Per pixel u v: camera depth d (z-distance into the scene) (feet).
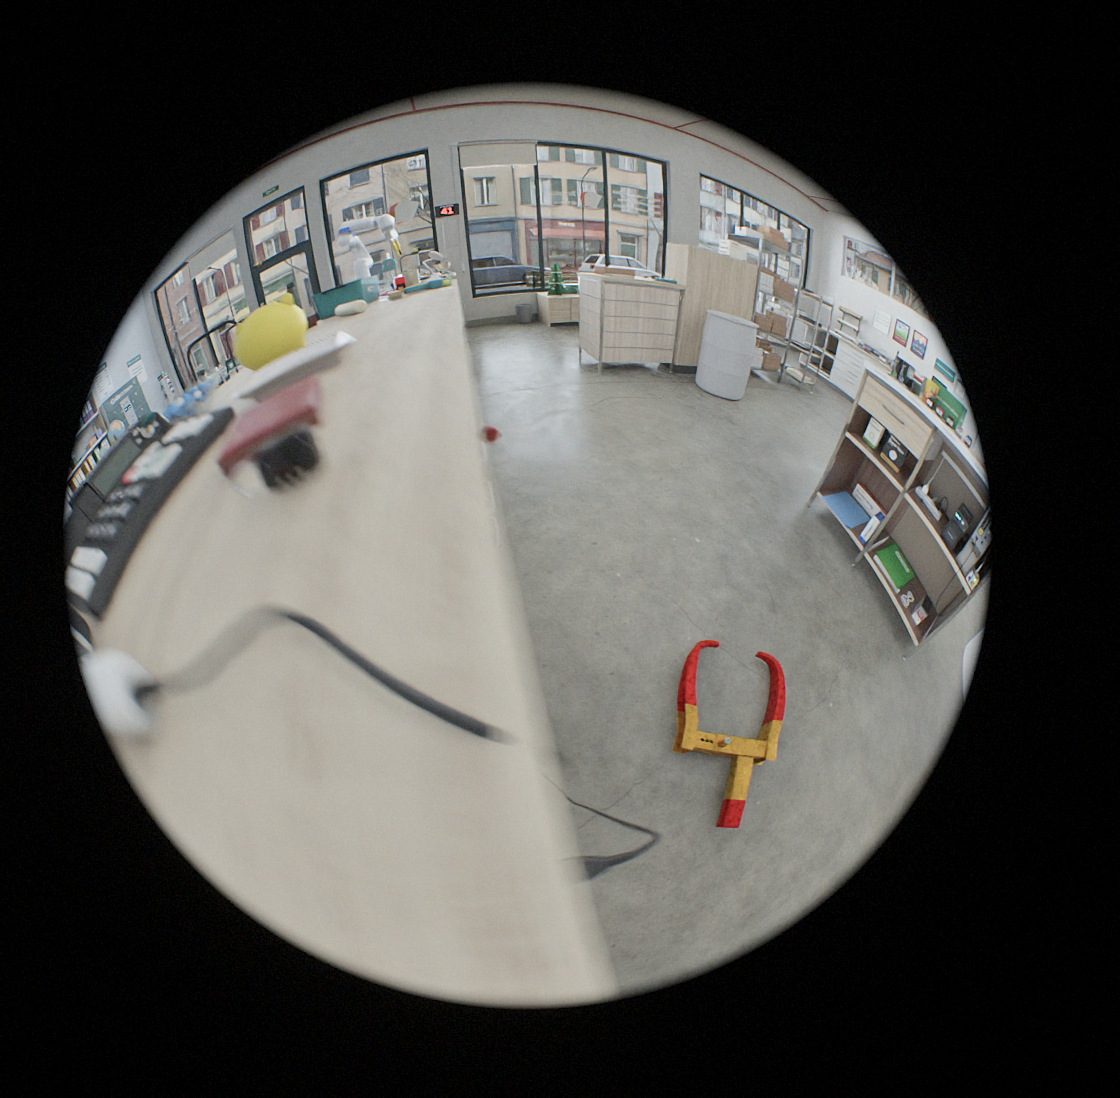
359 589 0.355
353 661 0.269
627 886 1.760
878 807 1.295
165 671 0.256
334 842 0.171
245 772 0.198
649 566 4.180
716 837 1.938
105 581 0.306
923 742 1.468
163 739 0.186
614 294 6.913
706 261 6.020
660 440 6.171
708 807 2.186
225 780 0.184
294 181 5.133
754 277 6.229
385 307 2.624
